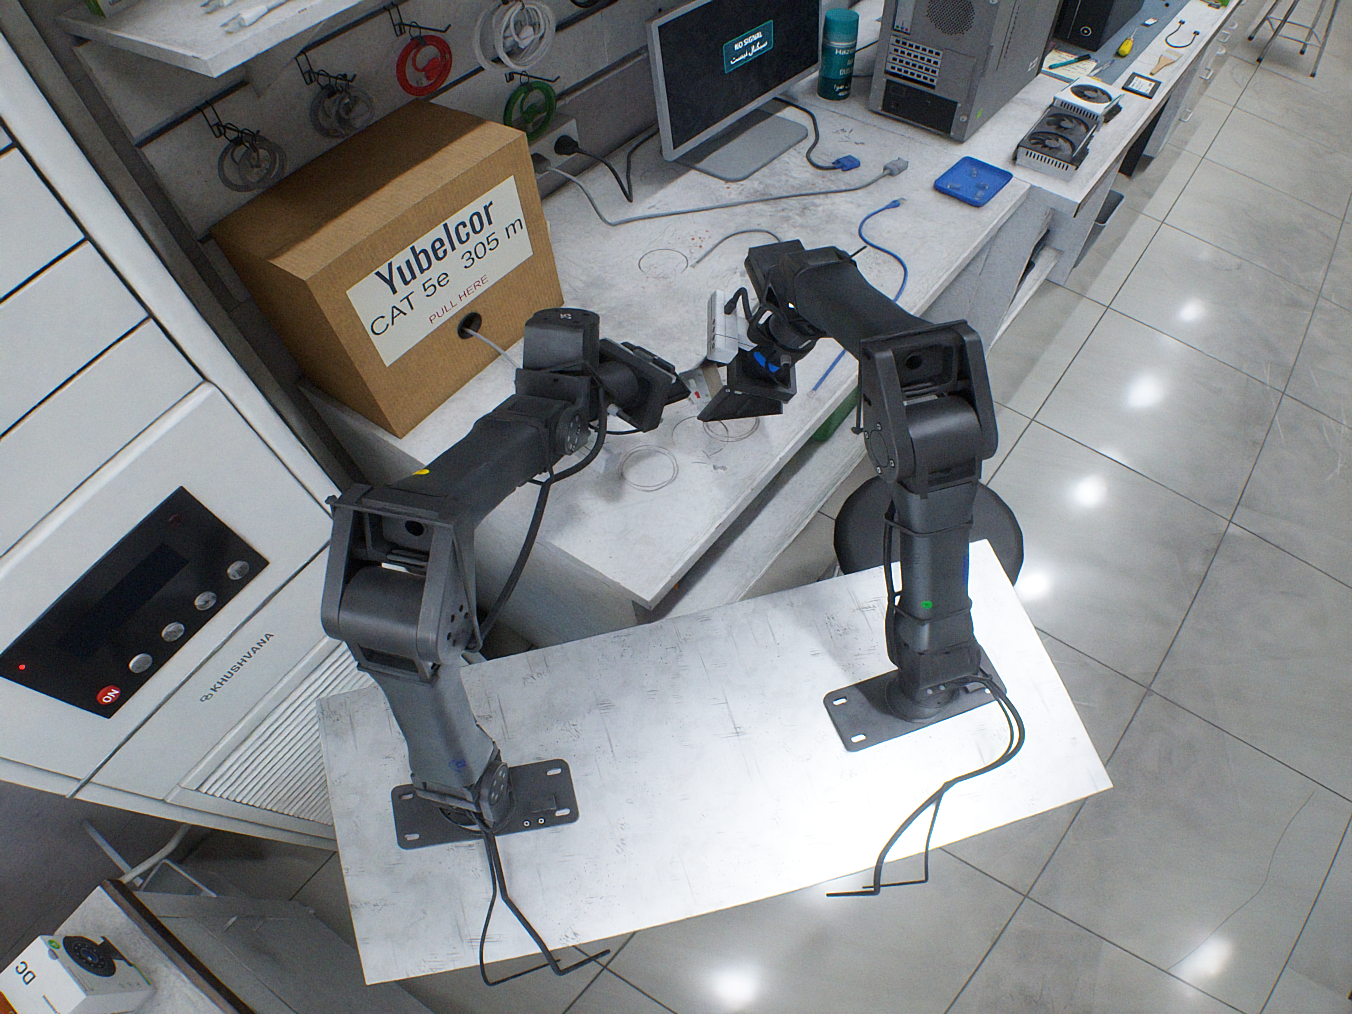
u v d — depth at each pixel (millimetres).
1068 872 1591
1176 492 2067
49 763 742
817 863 798
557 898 783
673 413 1138
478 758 694
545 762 847
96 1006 779
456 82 1062
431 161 928
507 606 1656
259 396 742
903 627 762
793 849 806
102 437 628
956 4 1220
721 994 1492
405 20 920
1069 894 1567
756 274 877
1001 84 1432
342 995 1198
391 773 850
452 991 1493
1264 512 2028
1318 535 1988
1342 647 1822
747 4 1188
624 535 1042
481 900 782
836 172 1415
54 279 516
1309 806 1626
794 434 1116
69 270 522
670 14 1082
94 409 607
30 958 768
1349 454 2123
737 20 1196
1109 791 1676
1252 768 1682
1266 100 3132
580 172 1429
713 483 1078
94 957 833
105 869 1396
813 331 836
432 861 802
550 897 784
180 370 660
